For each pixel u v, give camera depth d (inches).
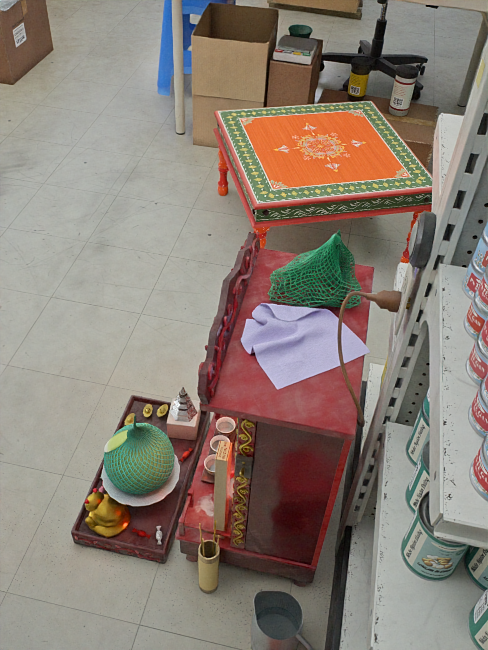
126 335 78.03
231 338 44.53
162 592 56.24
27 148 107.57
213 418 63.24
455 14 162.93
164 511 60.18
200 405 40.44
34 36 127.81
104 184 101.01
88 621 54.23
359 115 92.81
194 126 108.33
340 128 89.78
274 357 43.29
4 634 53.19
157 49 138.88
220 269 87.65
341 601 50.15
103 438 67.32
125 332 78.38
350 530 54.44
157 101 121.74
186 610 55.24
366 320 46.44
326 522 47.87
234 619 54.90
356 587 50.15
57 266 86.51
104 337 77.62
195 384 73.08
